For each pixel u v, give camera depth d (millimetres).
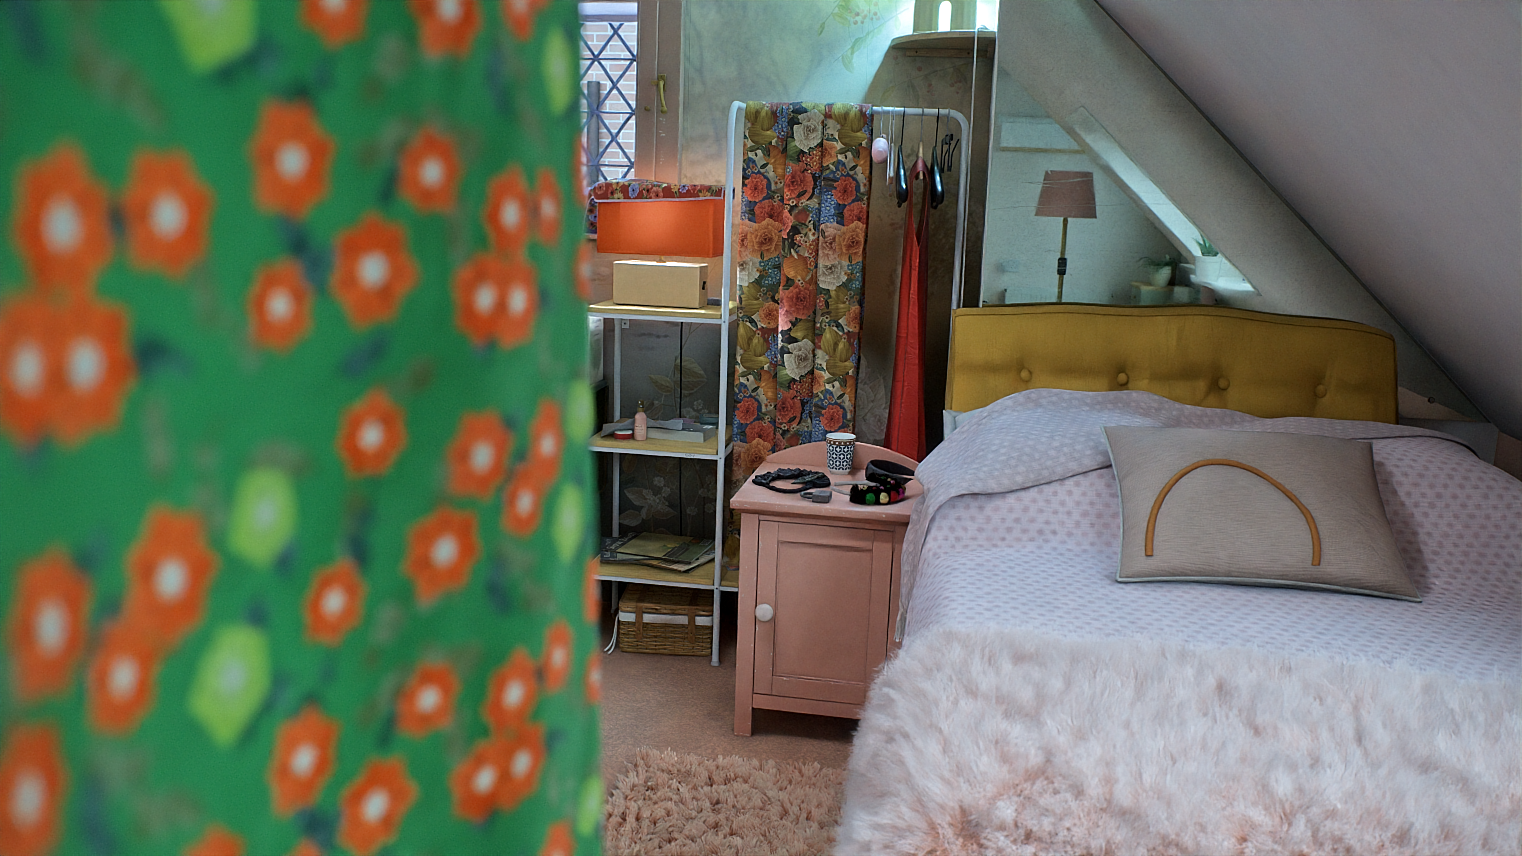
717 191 3246
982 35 3153
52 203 165
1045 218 3175
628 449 3385
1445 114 1716
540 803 322
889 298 3618
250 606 222
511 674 302
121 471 184
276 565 229
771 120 3303
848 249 3330
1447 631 2045
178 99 190
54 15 163
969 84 3466
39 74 160
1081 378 3072
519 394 293
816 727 3082
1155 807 1352
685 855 2417
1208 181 3090
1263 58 2259
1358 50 1808
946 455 2793
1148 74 3067
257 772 228
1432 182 2004
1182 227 3122
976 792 1370
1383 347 2991
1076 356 3067
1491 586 2273
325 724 249
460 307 268
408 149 247
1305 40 1976
